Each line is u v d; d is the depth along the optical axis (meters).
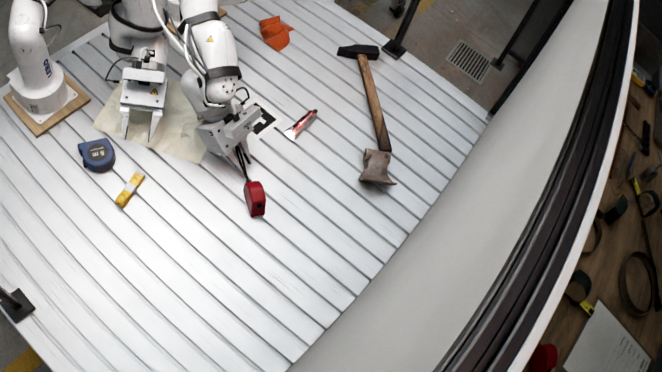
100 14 2.472
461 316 0.234
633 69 1.294
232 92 1.015
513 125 0.670
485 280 0.246
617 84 0.216
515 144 0.520
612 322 0.794
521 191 0.324
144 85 1.120
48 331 0.903
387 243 1.088
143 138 1.196
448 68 2.473
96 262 1.005
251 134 1.226
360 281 1.019
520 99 0.829
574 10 0.769
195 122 1.234
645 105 1.236
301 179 1.162
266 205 1.117
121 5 1.060
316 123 1.259
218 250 1.045
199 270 1.016
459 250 0.392
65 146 1.166
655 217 0.972
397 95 1.336
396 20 2.656
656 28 1.608
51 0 1.094
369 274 1.029
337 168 1.186
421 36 2.599
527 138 0.462
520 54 2.373
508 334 0.139
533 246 0.157
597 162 0.182
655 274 0.843
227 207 1.107
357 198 1.141
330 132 1.246
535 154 0.364
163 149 1.183
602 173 0.178
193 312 0.971
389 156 1.174
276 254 1.048
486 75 2.472
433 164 1.210
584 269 0.886
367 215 1.116
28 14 1.015
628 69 0.226
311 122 1.260
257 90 1.308
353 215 1.127
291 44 1.427
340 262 1.044
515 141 0.537
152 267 1.011
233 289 0.996
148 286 0.985
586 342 0.772
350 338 0.553
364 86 1.326
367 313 0.617
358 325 0.593
